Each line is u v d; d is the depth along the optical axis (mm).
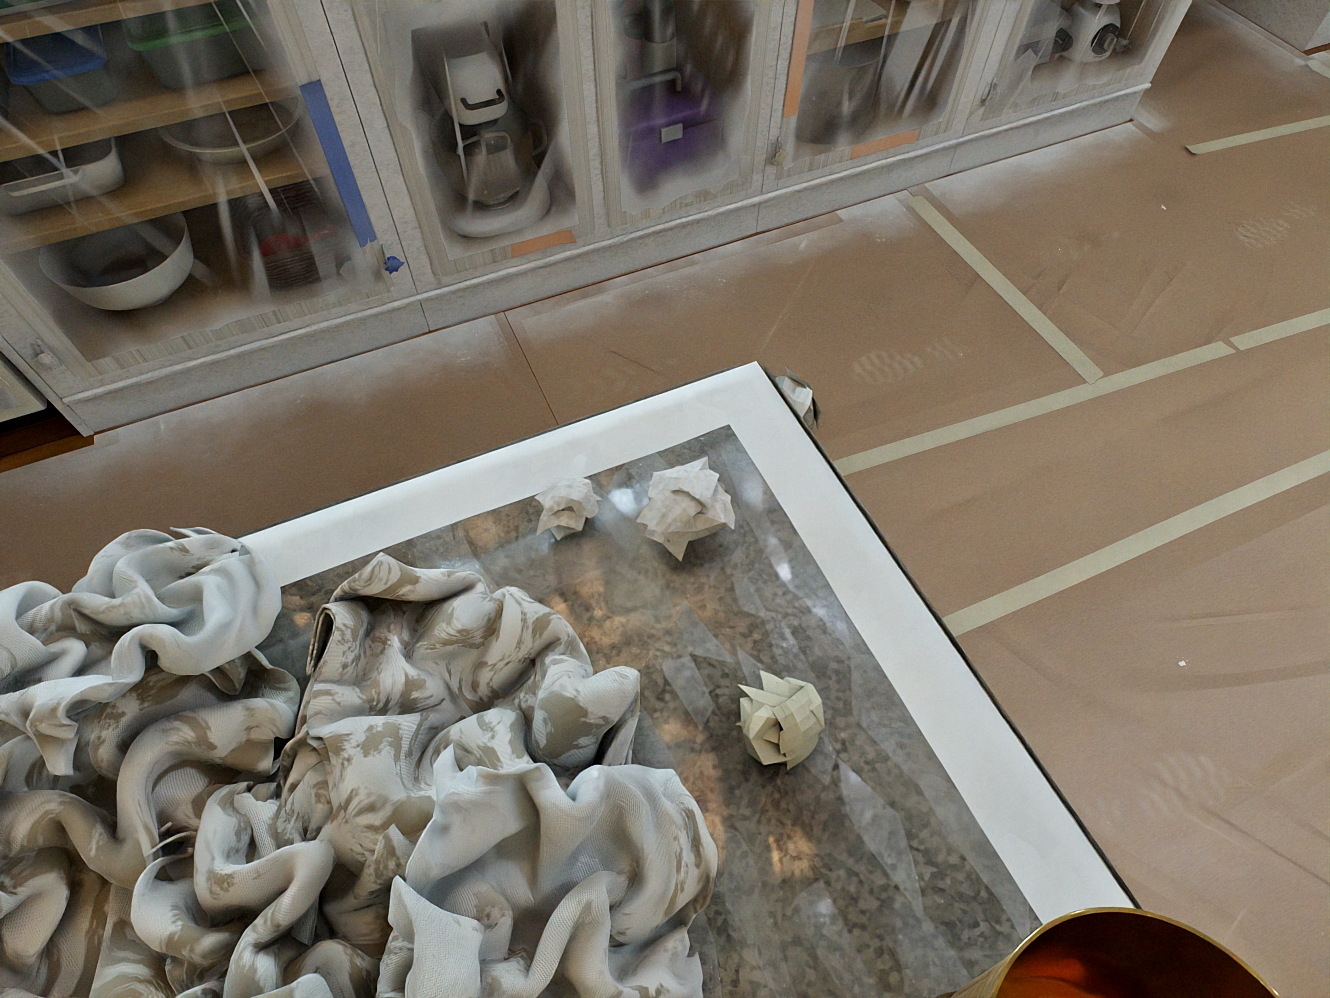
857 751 362
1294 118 2218
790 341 1753
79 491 1533
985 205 2010
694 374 1700
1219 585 1432
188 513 1507
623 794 305
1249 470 1571
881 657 386
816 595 404
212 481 1547
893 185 2026
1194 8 2546
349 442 1599
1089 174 2080
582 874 304
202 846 303
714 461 449
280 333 1612
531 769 288
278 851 298
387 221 1520
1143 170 2090
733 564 414
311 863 300
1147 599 1416
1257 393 1678
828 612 399
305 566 412
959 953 319
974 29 1746
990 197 2027
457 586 375
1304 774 1253
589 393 1671
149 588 349
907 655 387
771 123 1716
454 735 335
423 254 1608
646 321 1785
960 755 361
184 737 333
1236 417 1643
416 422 1627
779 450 453
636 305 1812
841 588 406
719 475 444
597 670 382
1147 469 1571
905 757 361
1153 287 1850
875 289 1843
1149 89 2294
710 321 1786
